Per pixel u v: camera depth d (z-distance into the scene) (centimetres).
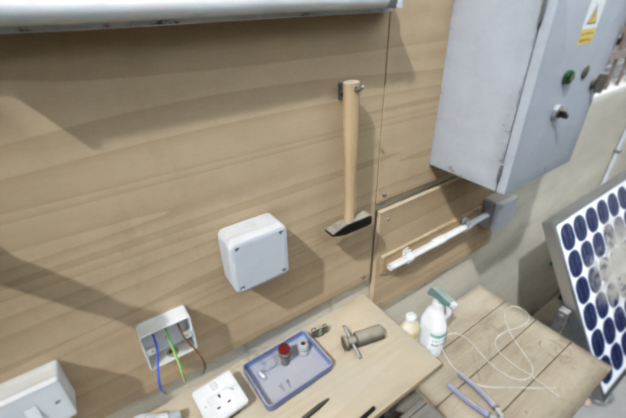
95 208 49.7
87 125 45.2
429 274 114.5
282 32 54.8
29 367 53.4
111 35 42.9
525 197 138.9
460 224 111.0
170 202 55.6
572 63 69.4
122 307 58.0
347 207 72.8
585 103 80.7
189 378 75.5
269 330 81.1
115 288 56.0
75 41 41.2
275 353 83.4
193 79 50.2
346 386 76.2
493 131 73.4
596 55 73.9
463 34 72.8
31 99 41.1
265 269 64.4
